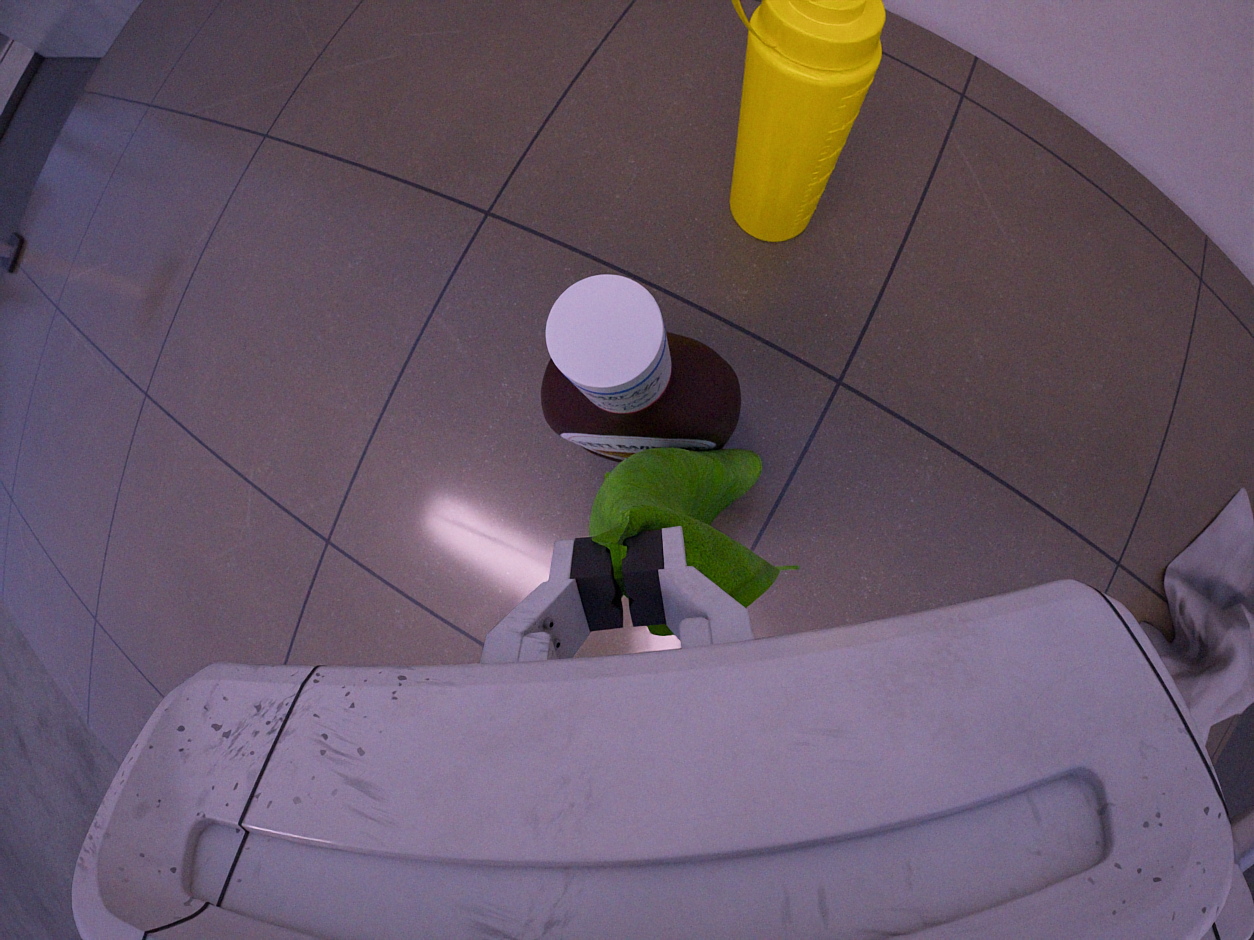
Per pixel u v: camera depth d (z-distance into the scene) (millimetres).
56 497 514
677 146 418
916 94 393
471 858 65
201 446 475
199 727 85
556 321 189
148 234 487
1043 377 387
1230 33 179
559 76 428
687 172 418
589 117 426
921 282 398
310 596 460
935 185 394
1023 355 389
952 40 418
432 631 447
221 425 471
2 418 538
